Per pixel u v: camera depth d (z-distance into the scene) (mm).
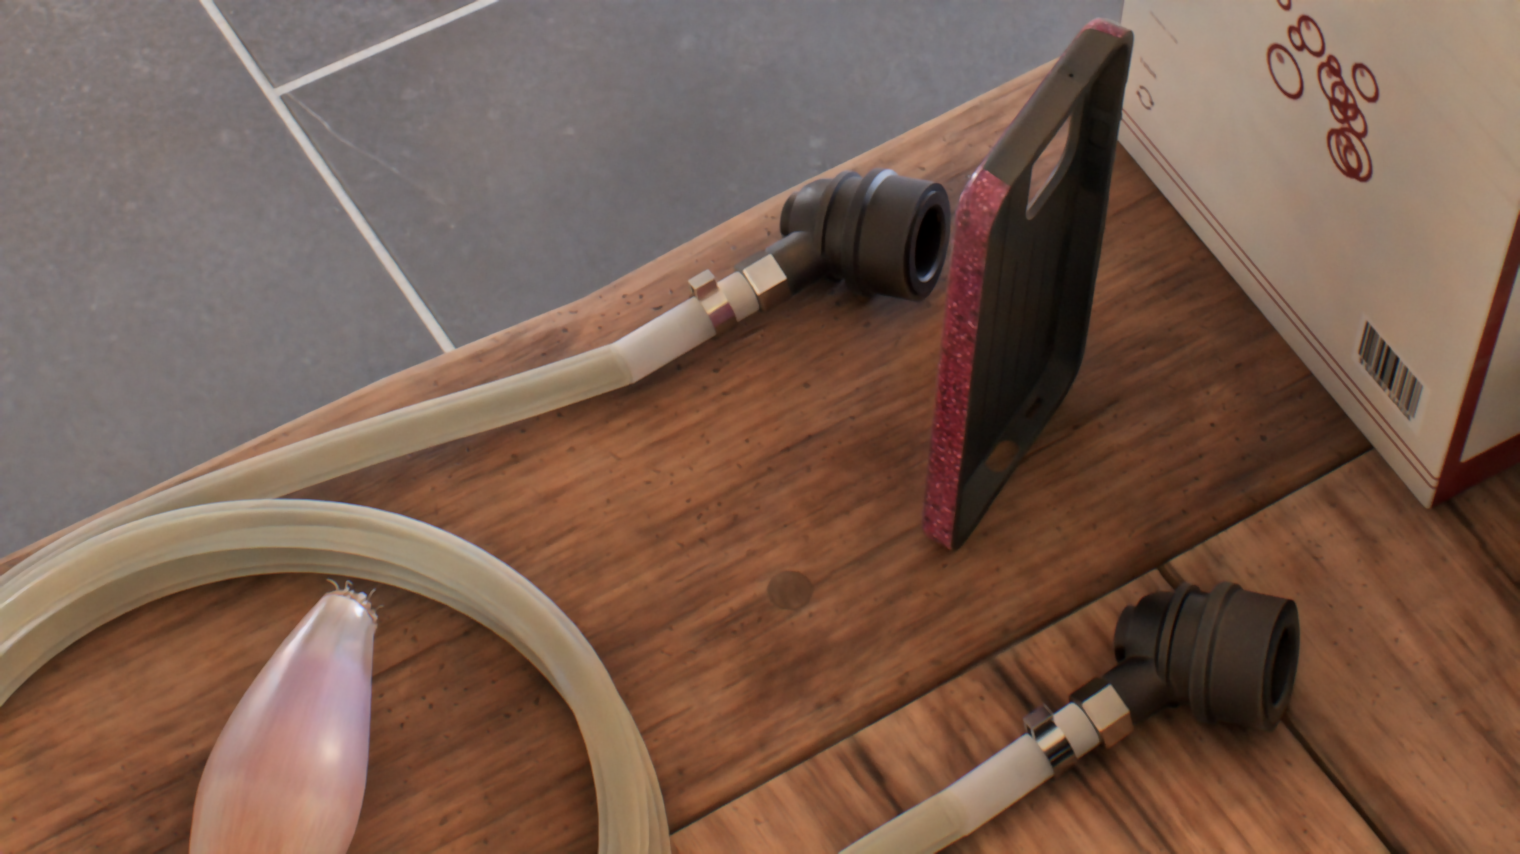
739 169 2035
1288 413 986
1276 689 912
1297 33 930
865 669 925
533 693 917
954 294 864
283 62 2078
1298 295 984
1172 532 958
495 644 926
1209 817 899
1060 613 943
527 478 962
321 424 972
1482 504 967
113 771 897
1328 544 956
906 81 2085
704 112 2063
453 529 950
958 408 895
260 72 2073
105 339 1937
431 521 952
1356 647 935
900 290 987
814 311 1004
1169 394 989
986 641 935
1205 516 962
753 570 945
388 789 896
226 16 2101
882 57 2097
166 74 2068
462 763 902
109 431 1896
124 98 2055
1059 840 893
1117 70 894
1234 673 892
